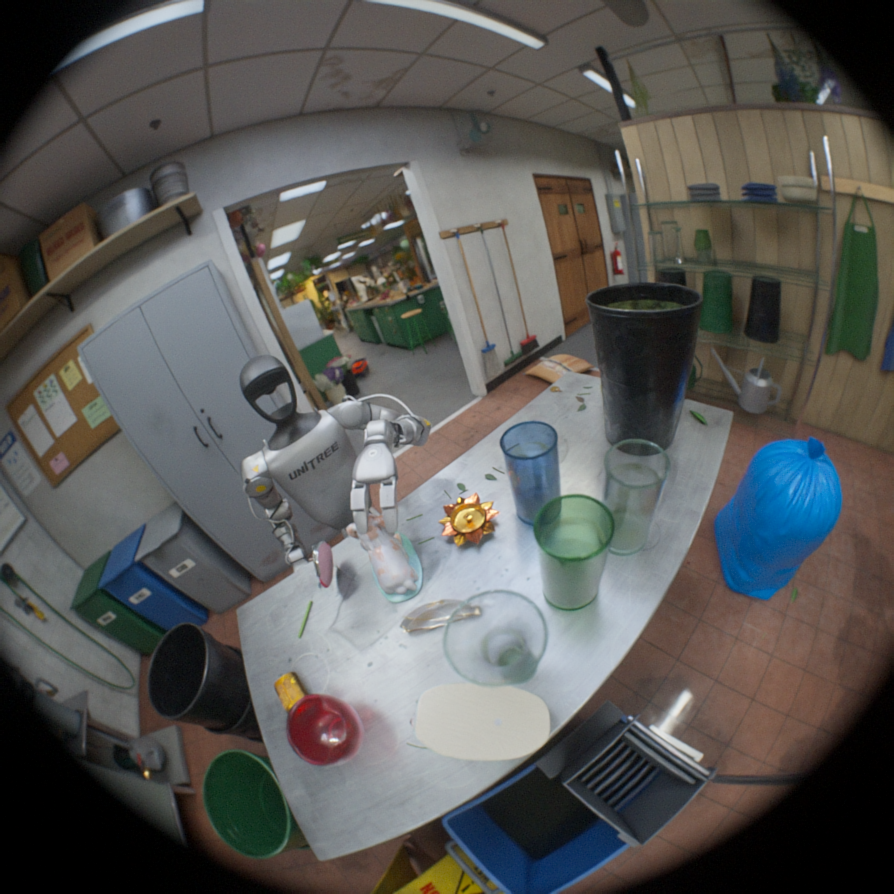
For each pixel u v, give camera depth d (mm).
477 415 2549
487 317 2593
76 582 706
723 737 269
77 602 560
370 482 510
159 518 1190
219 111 754
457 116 1799
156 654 296
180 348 987
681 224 1332
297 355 2951
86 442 900
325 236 5730
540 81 1382
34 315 475
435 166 1869
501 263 2528
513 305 2751
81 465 883
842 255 505
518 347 2940
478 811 302
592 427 734
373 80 1087
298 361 2975
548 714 227
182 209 922
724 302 1176
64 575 627
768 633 478
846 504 573
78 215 475
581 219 3147
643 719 492
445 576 499
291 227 3816
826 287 696
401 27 653
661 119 966
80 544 847
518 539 527
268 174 1244
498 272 2534
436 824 307
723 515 919
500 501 625
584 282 3462
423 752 223
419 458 2259
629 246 3935
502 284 2599
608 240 3632
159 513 1242
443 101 1589
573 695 255
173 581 1047
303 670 358
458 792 160
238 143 1043
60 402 741
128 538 1067
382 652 384
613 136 2775
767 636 472
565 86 1453
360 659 376
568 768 288
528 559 482
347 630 431
